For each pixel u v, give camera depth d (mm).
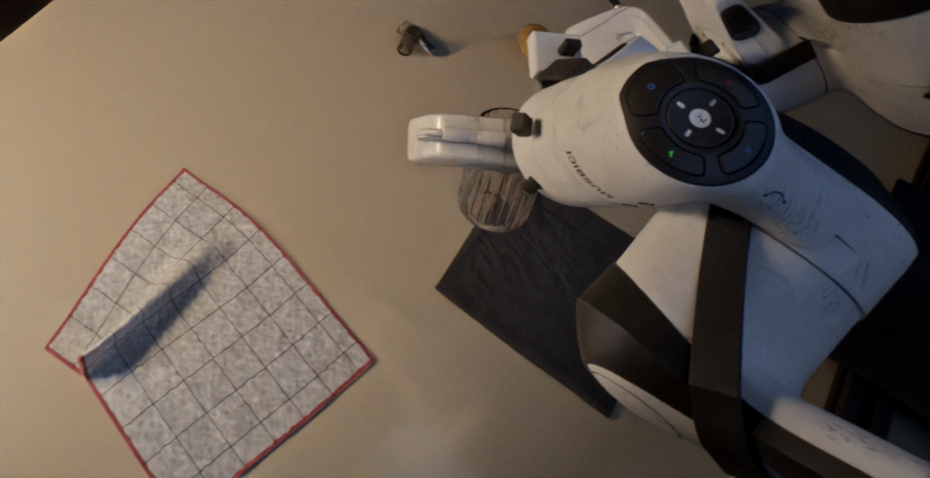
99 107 1174
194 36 1253
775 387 426
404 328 1004
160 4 1288
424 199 1105
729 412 421
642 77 456
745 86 440
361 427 936
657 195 458
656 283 466
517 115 562
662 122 441
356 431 934
